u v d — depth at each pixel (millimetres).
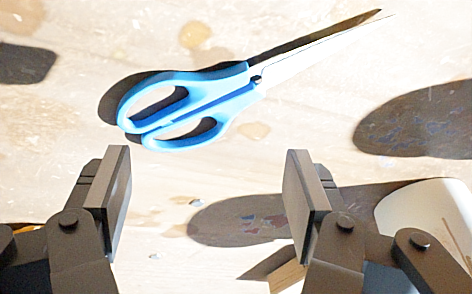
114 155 135
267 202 305
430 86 221
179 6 162
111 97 198
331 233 107
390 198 315
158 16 165
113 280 83
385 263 105
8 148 219
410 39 192
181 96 203
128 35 170
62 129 211
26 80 183
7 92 187
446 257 101
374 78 210
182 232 328
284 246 380
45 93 190
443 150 276
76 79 186
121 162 132
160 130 212
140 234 322
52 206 272
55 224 104
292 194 139
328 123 236
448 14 183
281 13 171
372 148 263
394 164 283
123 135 221
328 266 90
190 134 228
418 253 102
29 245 104
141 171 252
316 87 210
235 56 186
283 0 166
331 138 248
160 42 175
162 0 159
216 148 242
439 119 247
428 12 180
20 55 171
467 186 326
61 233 101
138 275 393
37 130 210
